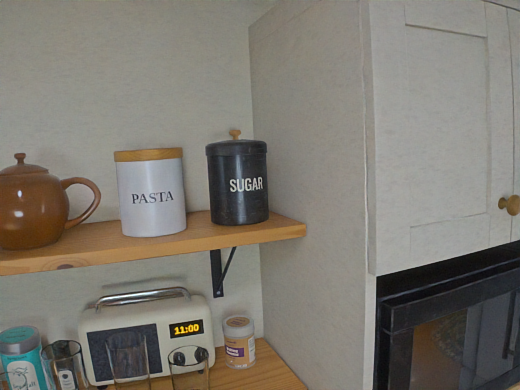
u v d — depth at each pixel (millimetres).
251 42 828
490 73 547
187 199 833
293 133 685
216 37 819
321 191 614
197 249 601
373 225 500
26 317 735
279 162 752
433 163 530
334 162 571
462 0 516
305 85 628
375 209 493
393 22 475
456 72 531
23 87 695
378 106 478
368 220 509
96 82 744
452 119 536
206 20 807
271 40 732
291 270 746
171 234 633
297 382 731
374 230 499
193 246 598
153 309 743
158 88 788
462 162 551
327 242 610
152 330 720
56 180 585
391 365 549
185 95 809
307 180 654
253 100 849
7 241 538
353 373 566
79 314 774
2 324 718
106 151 765
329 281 614
